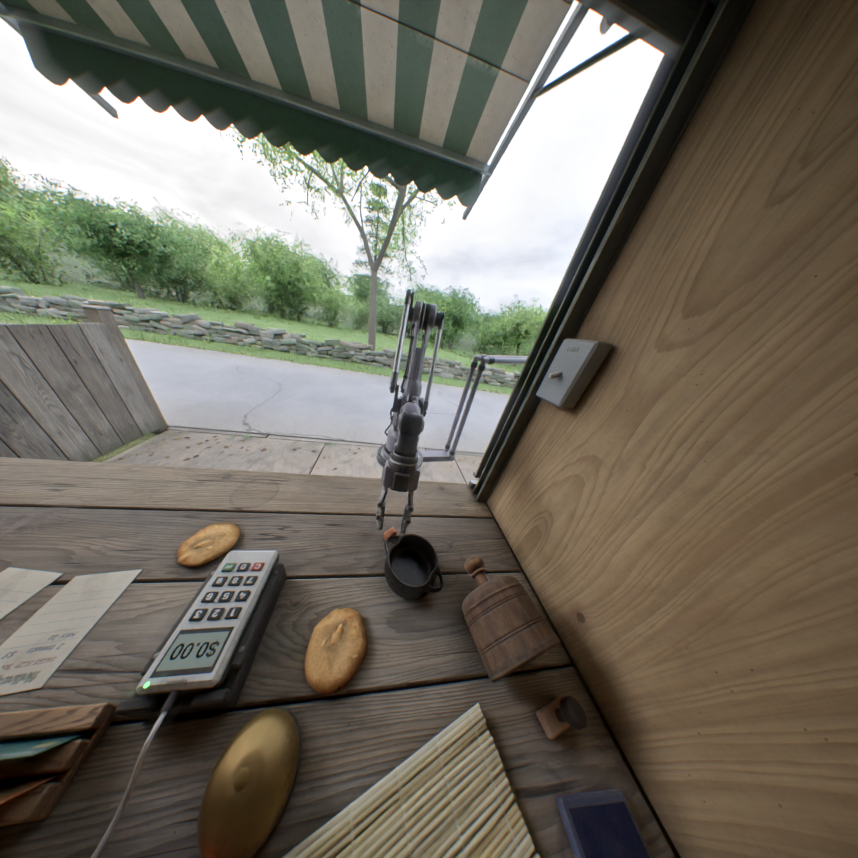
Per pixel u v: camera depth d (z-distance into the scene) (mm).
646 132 268
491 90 644
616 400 299
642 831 211
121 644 256
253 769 180
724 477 200
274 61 647
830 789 141
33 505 380
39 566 305
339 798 199
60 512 377
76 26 605
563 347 358
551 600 371
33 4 565
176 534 382
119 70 672
